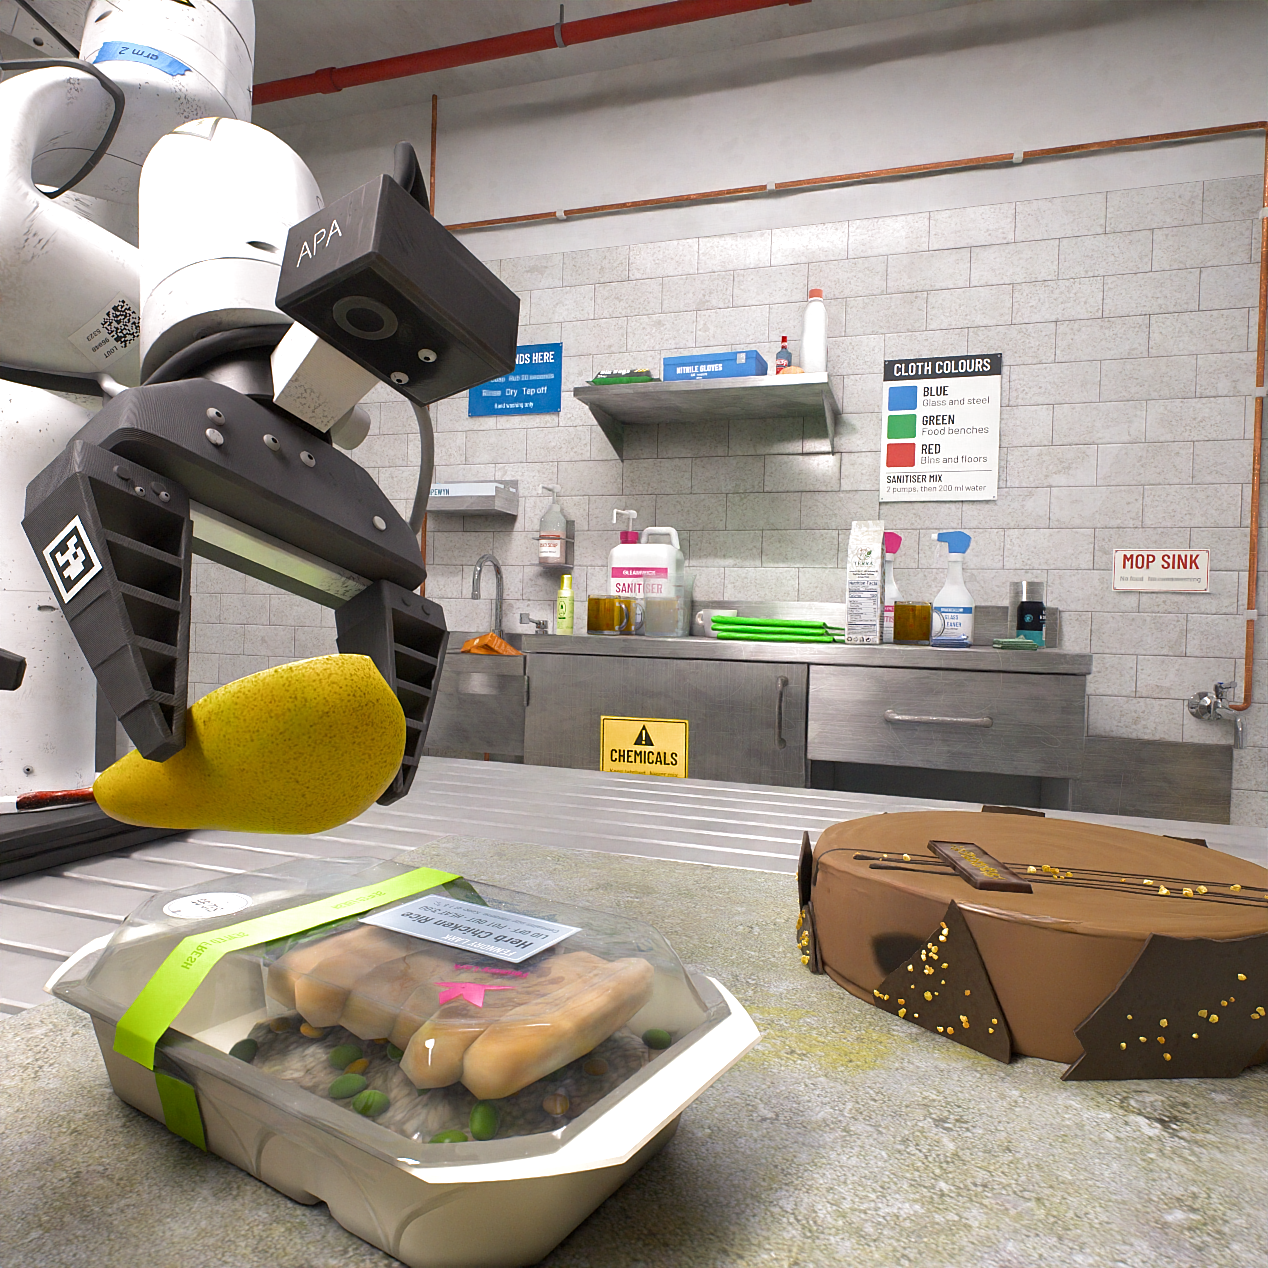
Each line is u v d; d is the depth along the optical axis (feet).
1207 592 6.823
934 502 7.442
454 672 7.459
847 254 7.653
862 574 6.209
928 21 7.435
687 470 8.110
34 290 1.159
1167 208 6.893
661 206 8.172
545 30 7.446
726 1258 0.842
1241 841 2.657
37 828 1.954
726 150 7.979
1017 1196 0.947
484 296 0.994
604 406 7.580
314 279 0.898
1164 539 6.912
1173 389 6.887
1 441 2.034
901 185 7.510
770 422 7.869
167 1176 0.940
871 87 7.582
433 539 8.940
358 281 0.888
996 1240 0.877
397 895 1.192
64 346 1.210
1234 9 6.745
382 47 8.101
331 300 0.915
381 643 1.032
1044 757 5.622
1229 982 1.190
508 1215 0.790
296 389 1.014
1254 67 6.707
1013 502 7.251
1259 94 6.698
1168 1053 1.200
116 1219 0.872
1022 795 7.194
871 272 7.591
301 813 0.808
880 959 1.419
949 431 7.373
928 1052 1.265
